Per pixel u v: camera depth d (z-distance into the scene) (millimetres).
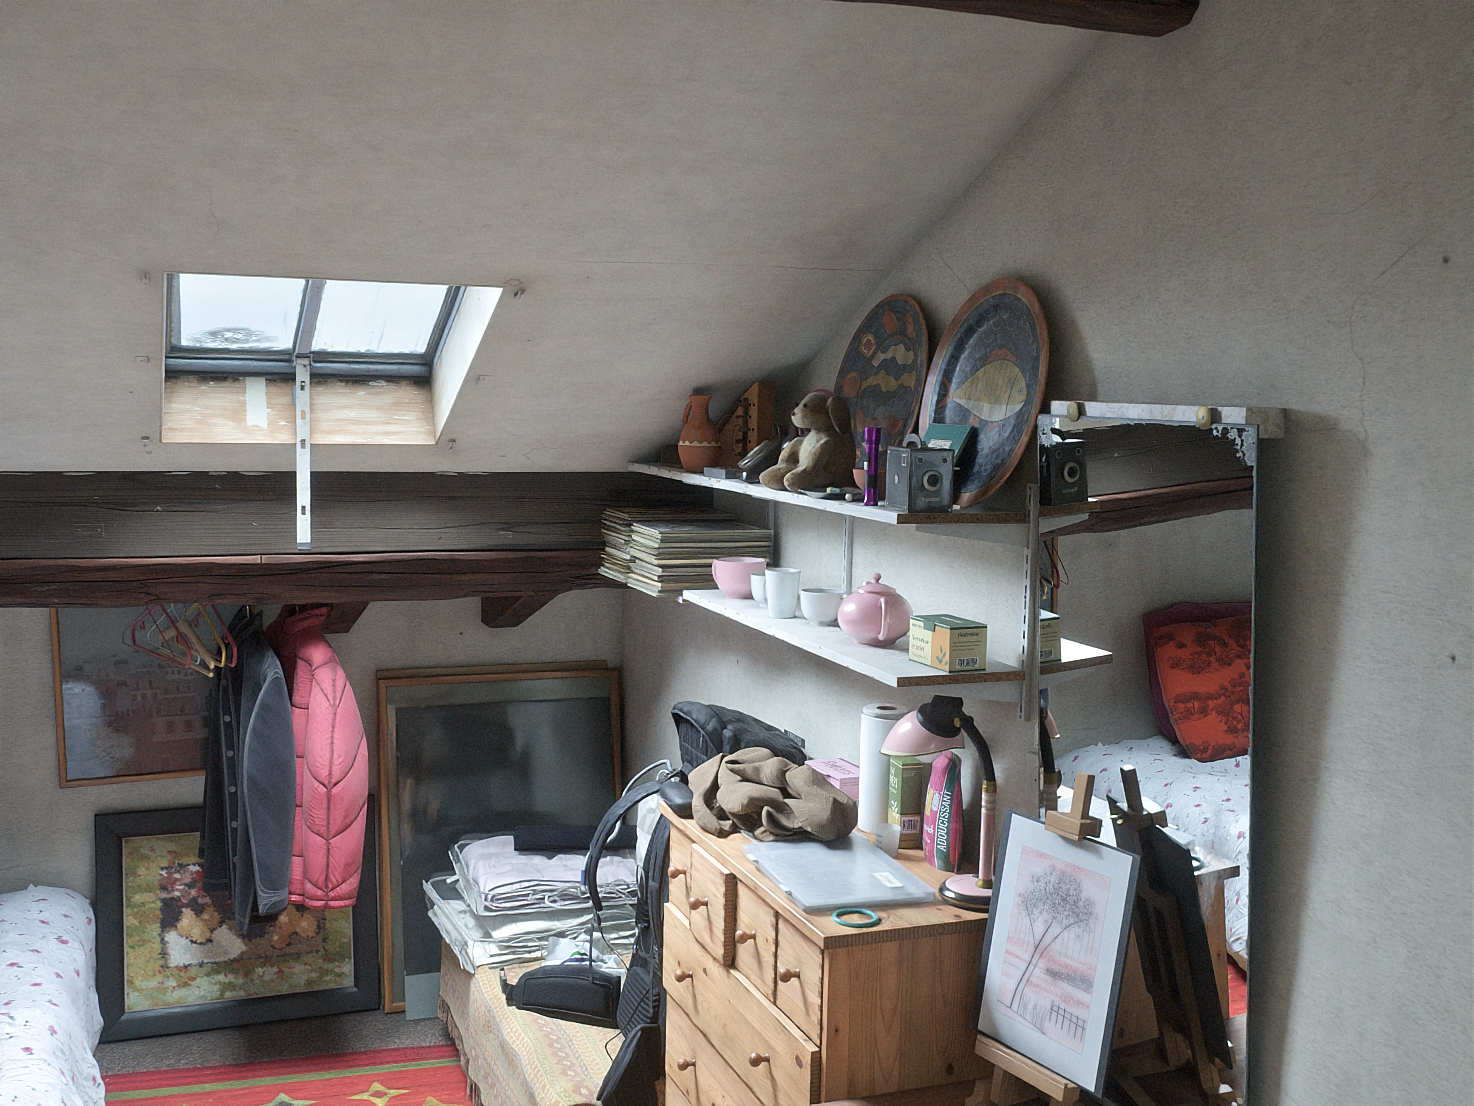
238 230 2612
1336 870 1957
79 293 2742
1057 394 2533
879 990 2469
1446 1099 1797
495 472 3839
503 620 4473
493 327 3082
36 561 3479
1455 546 1773
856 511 2655
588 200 2667
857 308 3218
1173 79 2238
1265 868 2081
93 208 2491
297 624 4005
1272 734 2064
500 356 3213
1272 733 2064
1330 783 1965
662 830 3304
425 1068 4162
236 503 3624
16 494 3455
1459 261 1761
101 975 4279
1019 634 2653
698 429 3481
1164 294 2266
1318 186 1968
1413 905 1839
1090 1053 2238
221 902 4429
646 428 3697
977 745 2571
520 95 2350
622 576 3745
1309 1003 2006
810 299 3148
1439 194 1786
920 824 2870
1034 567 2597
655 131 2492
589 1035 3502
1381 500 1877
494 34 2202
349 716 3901
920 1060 2510
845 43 2332
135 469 3528
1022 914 2385
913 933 2458
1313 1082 2002
